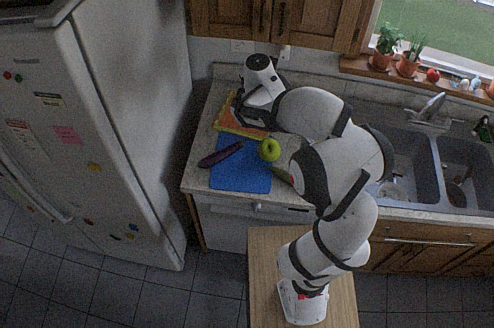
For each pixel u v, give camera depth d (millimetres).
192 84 1648
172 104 1318
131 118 942
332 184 567
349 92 1503
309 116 619
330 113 600
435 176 1289
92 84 692
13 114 755
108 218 1276
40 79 626
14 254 1907
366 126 621
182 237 1802
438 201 1220
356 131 612
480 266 1607
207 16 941
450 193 1419
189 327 1741
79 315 1724
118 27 754
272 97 897
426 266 1661
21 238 1982
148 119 1081
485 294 1797
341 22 885
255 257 1169
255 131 1371
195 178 1253
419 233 1297
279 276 1129
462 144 1423
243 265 1971
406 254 1430
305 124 635
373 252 1544
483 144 1388
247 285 1768
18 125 783
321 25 910
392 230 1302
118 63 798
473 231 1226
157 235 1348
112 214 1226
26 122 778
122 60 817
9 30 537
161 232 1394
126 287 1857
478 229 1204
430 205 1194
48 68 595
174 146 1435
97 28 657
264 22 932
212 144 1346
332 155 568
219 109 1457
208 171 1272
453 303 1783
